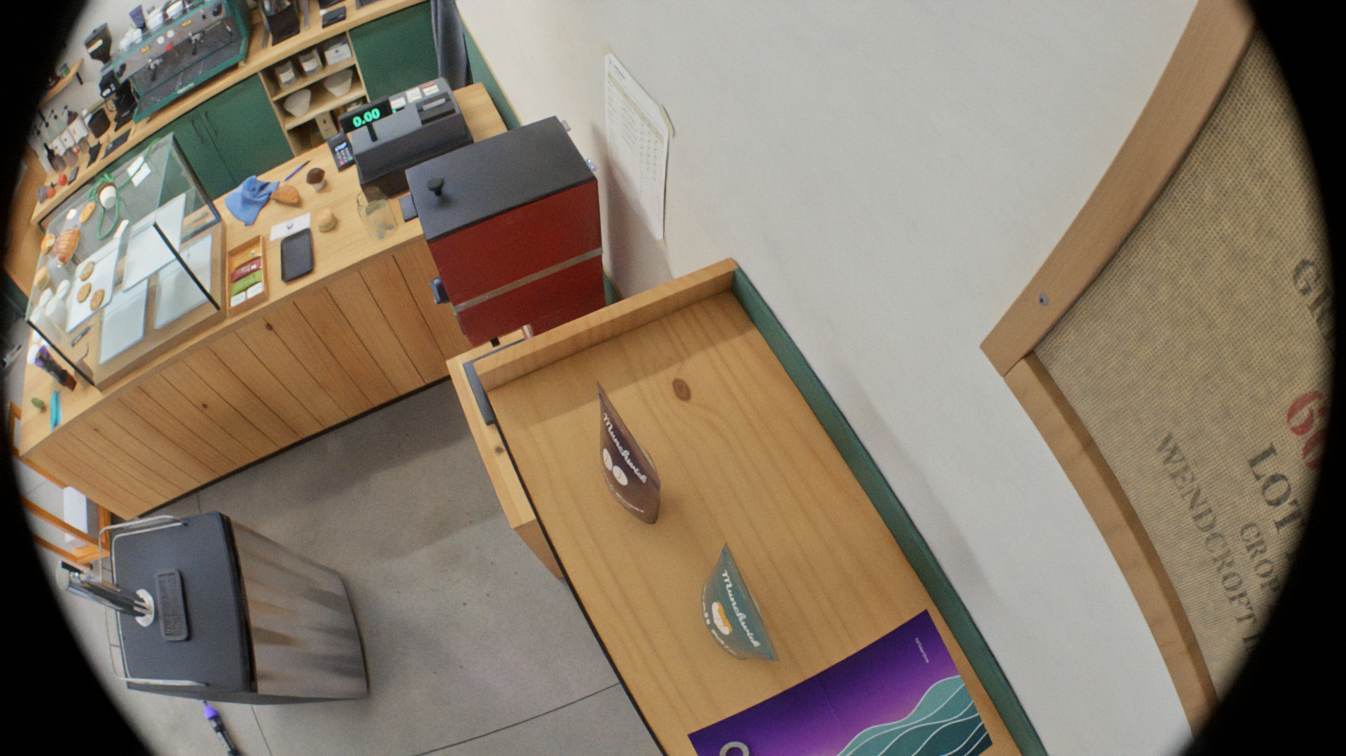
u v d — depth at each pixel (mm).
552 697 1812
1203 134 186
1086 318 309
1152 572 277
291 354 1774
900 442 588
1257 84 142
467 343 2246
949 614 573
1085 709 385
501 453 1463
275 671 1181
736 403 724
